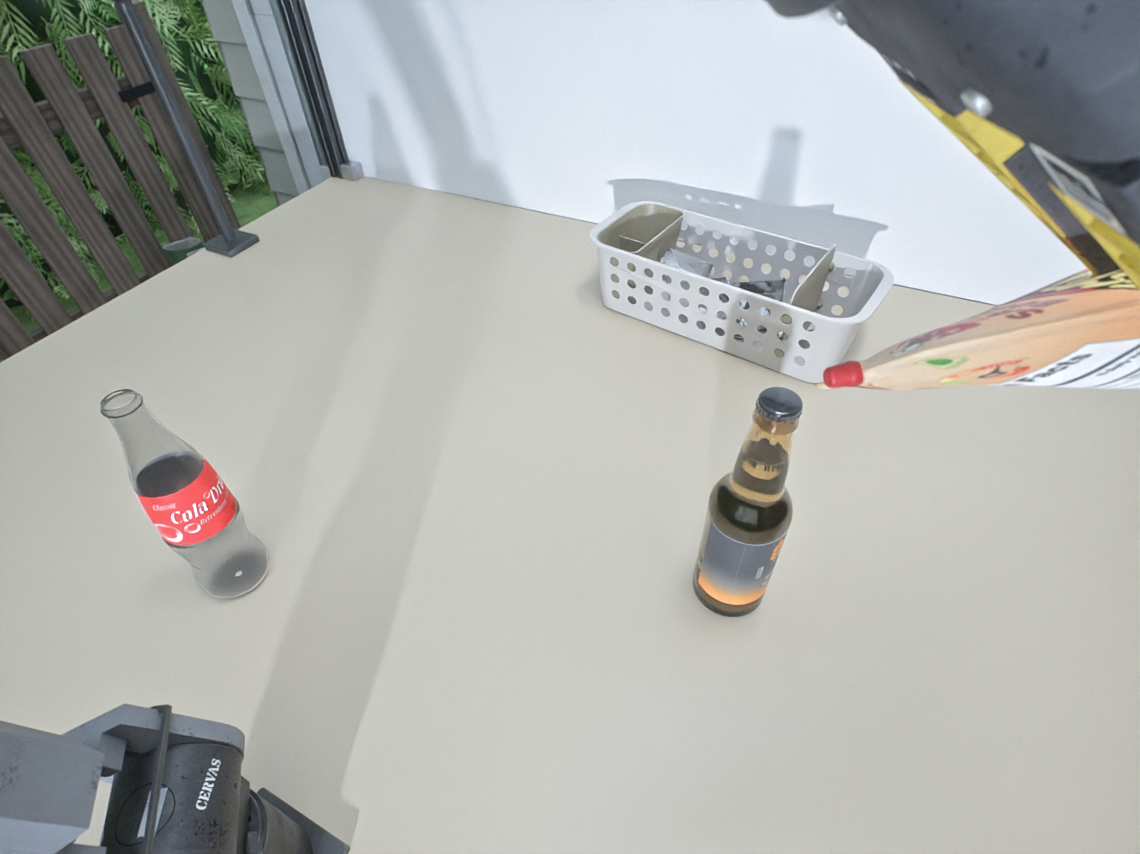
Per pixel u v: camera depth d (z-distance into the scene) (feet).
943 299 2.735
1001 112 0.341
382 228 3.386
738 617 1.700
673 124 2.820
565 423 2.261
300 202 3.653
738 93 2.615
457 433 2.243
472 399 2.370
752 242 3.011
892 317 2.653
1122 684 1.539
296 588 1.810
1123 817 1.341
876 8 0.377
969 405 2.257
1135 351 0.607
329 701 1.575
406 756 1.476
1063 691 1.532
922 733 1.474
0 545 1.956
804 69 2.451
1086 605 1.691
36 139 5.847
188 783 1.005
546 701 1.556
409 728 1.521
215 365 2.573
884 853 1.309
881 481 2.020
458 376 2.470
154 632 1.726
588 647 1.653
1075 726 1.474
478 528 1.941
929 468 2.052
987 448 2.106
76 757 0.869
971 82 0.340
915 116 2.384
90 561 1.902
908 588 1.745
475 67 3.082
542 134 3.151
